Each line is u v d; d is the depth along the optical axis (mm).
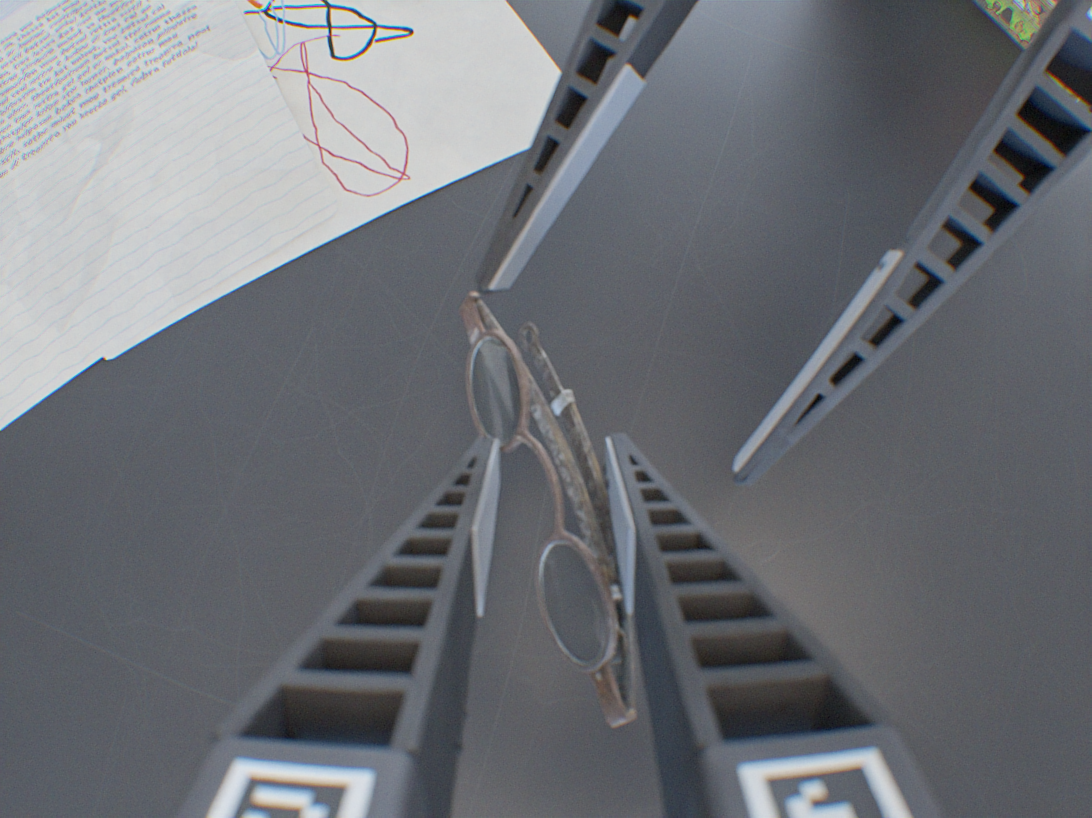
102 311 271
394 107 291
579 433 191
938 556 224
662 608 98
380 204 276
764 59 289
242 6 321
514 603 230
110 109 305
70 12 337
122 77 312
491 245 161
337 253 272
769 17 297
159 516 245
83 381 264
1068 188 264
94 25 330
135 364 264
